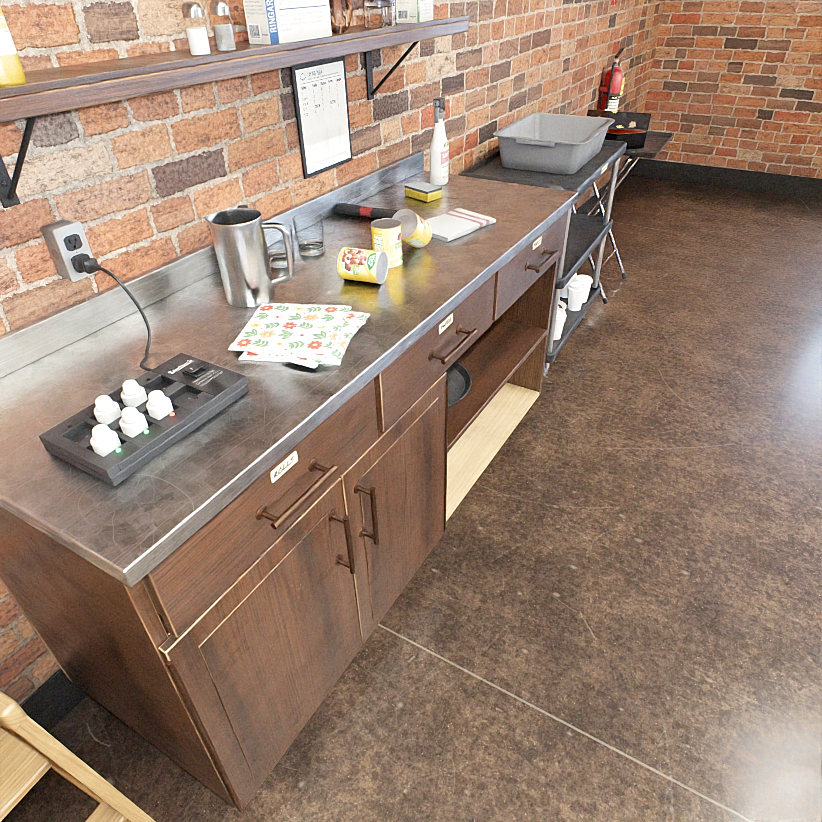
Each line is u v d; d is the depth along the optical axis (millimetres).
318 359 1143
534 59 2841
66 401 1078
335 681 1494
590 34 3387
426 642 1698
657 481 2202
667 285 3518
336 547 1286
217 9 1163
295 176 1696
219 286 1455
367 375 1154
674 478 2213
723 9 4399
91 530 827
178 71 1035
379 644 1696
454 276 1475
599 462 2291
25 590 1200
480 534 2015
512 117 2821
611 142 2745
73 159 1160
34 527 906
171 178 1356
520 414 2346
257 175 1573
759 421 2473
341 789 1399
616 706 1542
